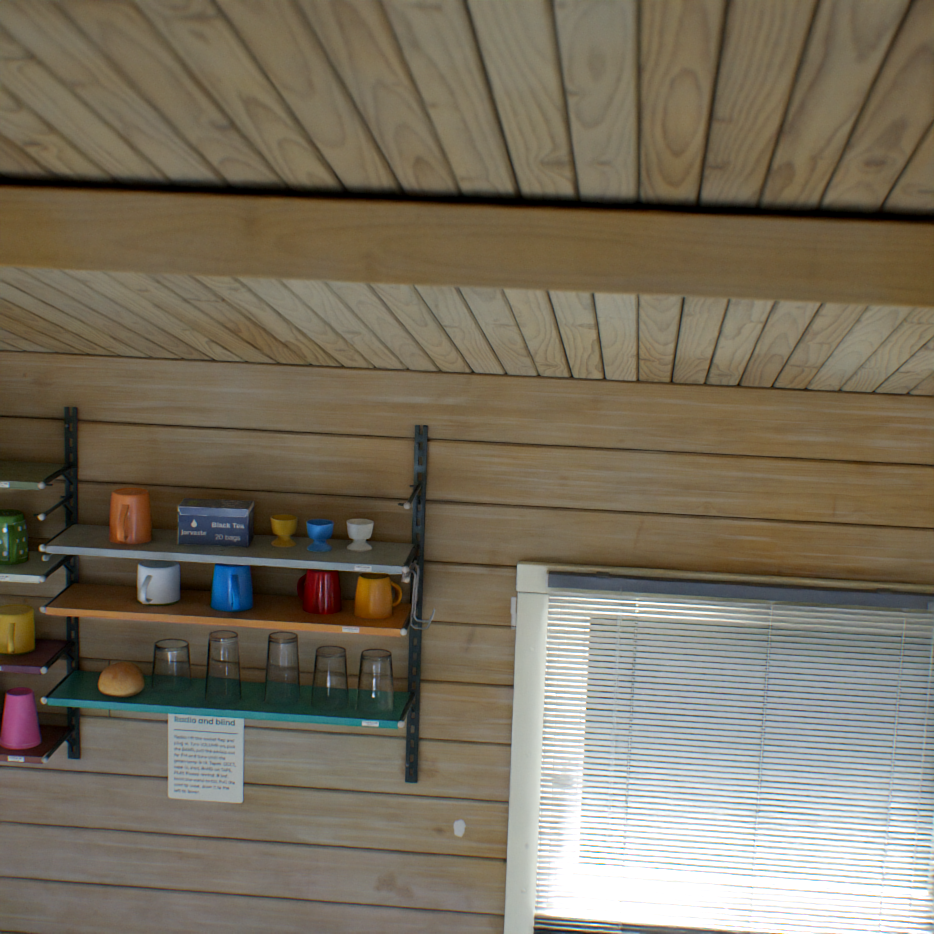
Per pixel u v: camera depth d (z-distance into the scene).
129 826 3.685
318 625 3.377
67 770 3.683
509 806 3.569
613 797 3.525
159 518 3.555
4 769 3.690
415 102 1.570
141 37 1.429
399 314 2.772
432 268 1.912
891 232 1.857
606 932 3.571
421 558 3.510
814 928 3.531
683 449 3.424
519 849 3.583
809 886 3.513
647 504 3.451
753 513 3.433
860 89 1.453
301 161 1.812
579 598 3.530
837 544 3.428
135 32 1.417
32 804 3.698
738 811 3.502
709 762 3.491
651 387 3.408
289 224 1.919
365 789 3.618
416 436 3.465
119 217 1.936
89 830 3.698
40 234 1.948
